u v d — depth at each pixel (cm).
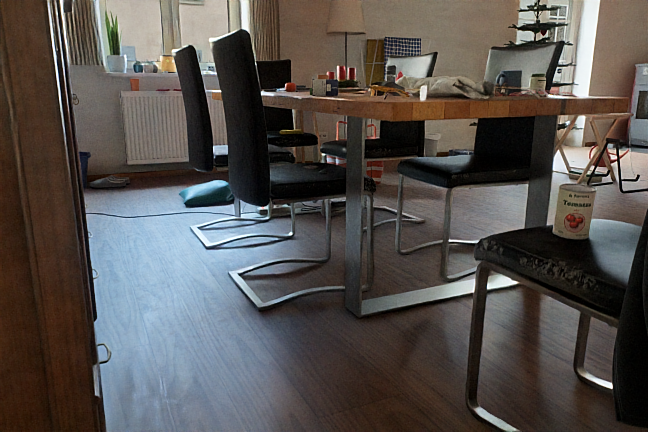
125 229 301.3
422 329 179.6
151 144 446.1
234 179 202.7
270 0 466.6
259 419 131.8
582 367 150.7
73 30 409.5
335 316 189.5
